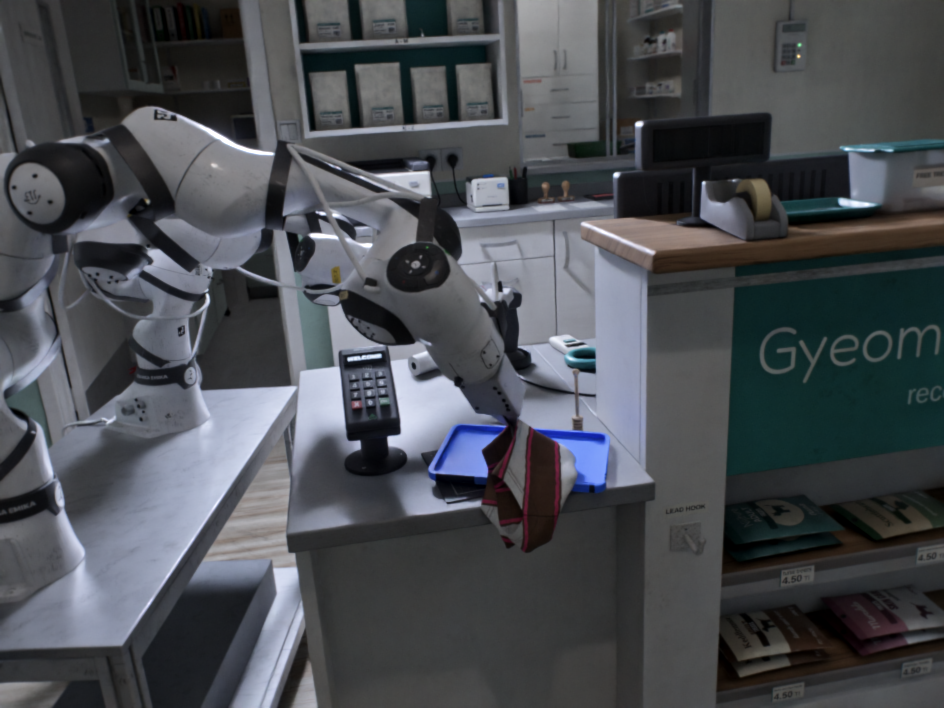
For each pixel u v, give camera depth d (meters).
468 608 1.314
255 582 1.803
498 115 2.812
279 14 2.758
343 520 1.067
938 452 1.449
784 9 3.068
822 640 1.361
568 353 1.643
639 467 1.166
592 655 1.388
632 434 1.194
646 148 1.110
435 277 0.834
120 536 1.254
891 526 1.315
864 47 3.170
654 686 1.279
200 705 1.433
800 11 3.081
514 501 1.081
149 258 1.294
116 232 1.259
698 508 1.191
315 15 2.613
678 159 1.121
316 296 1.483
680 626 1.252
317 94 2.679
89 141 0.922
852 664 1.363
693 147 1.119
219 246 1.312
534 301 2.827
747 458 1.182
